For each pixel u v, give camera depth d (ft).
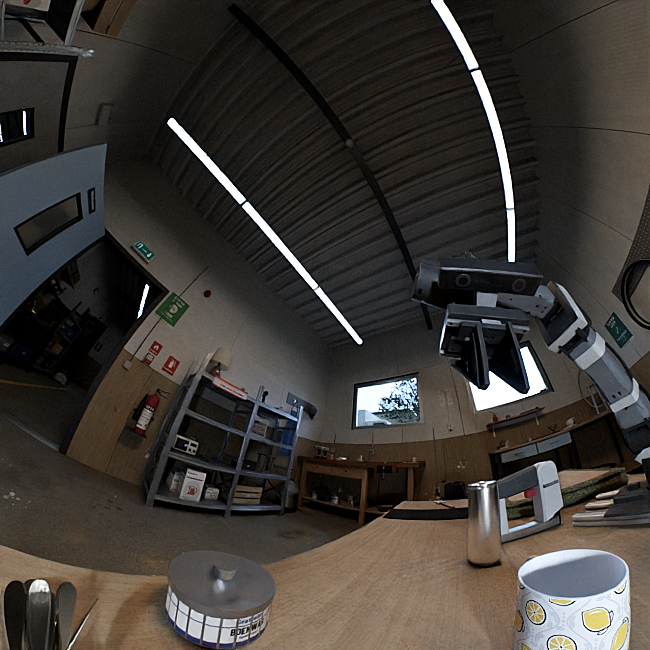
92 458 2.119
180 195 7.033
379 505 6.347
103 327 10.822
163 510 2.448
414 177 6.012
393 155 5.607
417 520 1.172
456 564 0.366
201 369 5.194
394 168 5.785
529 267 0.422
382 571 0.441
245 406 7.598
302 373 11.859
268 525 4.003
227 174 6.696
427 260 0.847
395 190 6.476
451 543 0.594
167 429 4.576
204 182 6.919
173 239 6.557
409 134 4.612
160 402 4.729
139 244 5.002
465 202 6.110
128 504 1.799
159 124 3.965
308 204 7.795
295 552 2.643
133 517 1.519
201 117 4.312
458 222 6.958
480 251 7.545
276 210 8.131
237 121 4.621
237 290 9.334
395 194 6.787
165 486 3.269
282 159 5.996
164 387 5.035
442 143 4.598
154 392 4.666
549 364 5.484
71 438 1.811
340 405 12.091
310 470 8.057
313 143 5.610
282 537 3.360
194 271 7.321
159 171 5.862
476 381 0.430
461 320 0.572
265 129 5.161
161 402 4.760
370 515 6.317
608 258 2.015
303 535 3.732
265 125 4.940
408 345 12.000
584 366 0.452
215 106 4.113
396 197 6.958
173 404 4.993
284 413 7.554
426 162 5.490
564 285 4.962
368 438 9.494
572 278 4.271
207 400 6.298
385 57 2.523
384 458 8.220
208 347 7.093
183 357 6.018
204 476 3.915
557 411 4.185
